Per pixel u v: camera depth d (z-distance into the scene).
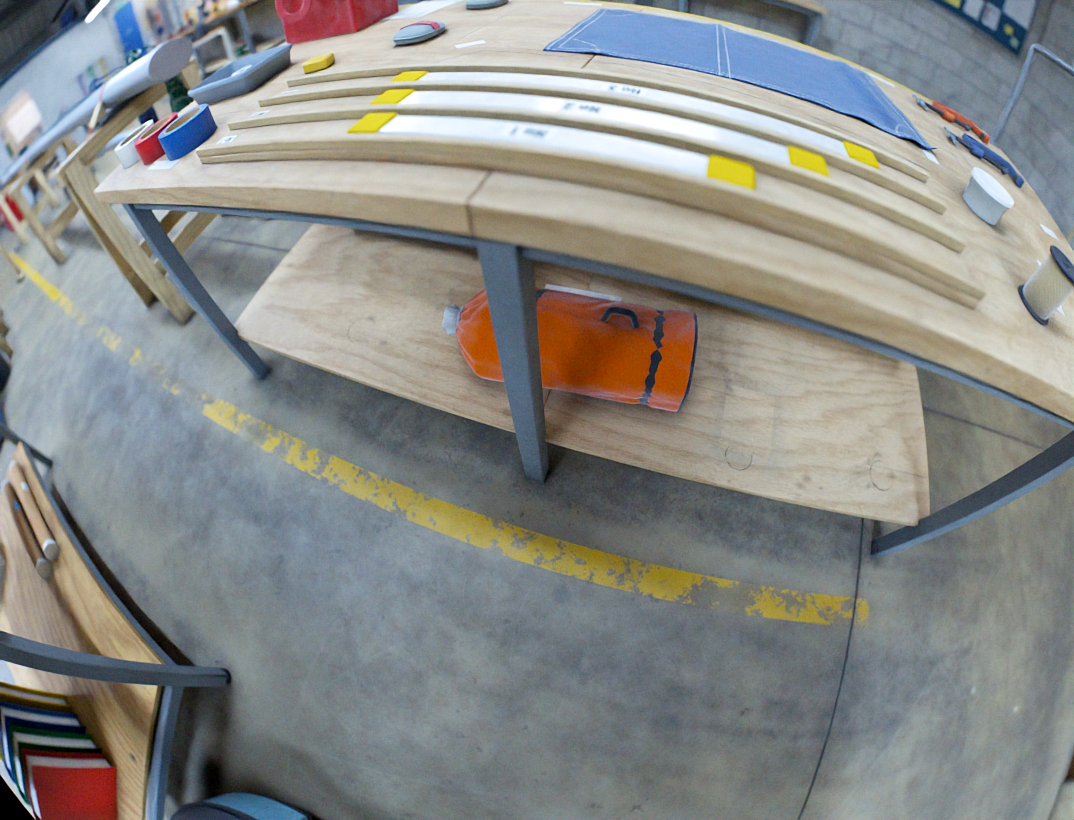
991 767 0.433
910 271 0.297
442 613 0.849
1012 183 0.505
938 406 1.140
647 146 0.349
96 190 0.466
